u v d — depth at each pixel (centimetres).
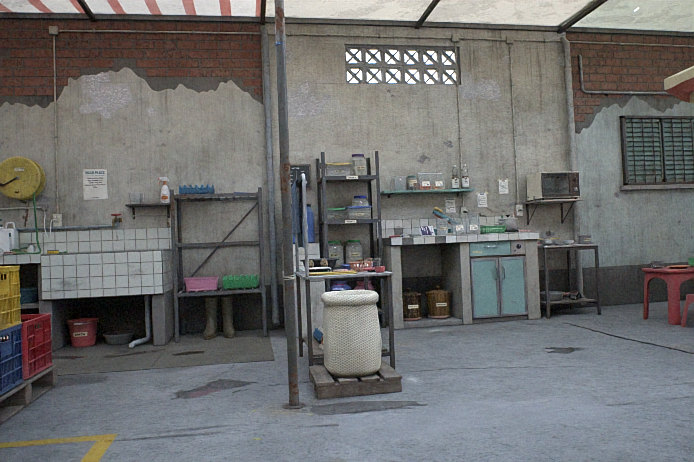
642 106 612.9
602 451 200.0
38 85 505.8
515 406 258.2
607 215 601.2
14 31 503.5
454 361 360.6
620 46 610.2
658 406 247.8
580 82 600.5
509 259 521.2
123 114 518.4
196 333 523.0
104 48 517.0
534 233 523.3
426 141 568.4
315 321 481.9
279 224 540.3
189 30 530.7
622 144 604.5
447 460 199.0
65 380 348.9
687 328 438.8
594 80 603.3
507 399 270.8
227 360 391.5
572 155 586.8
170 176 524.1
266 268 536.8
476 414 249.2
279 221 540.4
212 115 532.4
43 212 503.7
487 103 581.2
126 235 514.6
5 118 500.4
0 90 499.9
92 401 297.0
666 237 613.1
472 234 512.8
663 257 611.7
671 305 460.3
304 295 481.0
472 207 574.8
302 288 480.9
